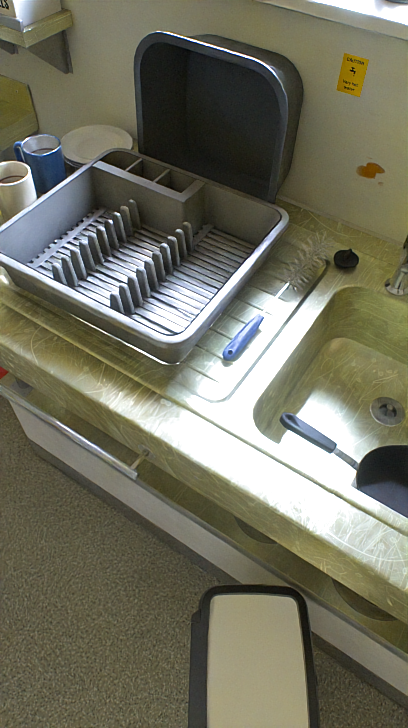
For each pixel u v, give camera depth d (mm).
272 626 1095
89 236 962
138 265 1006
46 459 1744
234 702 1013
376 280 1001
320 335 1020
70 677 1382
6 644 1426
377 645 1167
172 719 1331
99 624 1460
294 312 949
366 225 1087
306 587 1135
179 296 958
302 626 1088
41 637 1438
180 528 1418
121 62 1159
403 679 1221
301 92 953
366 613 1078
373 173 1001
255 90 1016
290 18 899
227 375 867
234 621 1100
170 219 1039
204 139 1156
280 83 844
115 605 1491
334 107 959
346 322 1062
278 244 1069
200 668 1038
